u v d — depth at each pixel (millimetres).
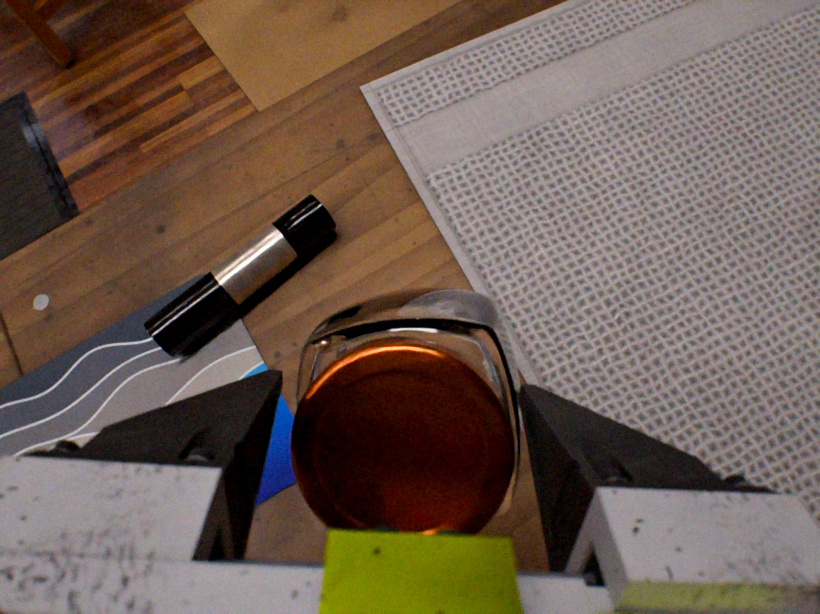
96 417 359
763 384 332
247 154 416
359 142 411
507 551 87
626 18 426
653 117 396
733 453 321
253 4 1653
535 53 421
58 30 1690
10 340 386
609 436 142
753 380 333
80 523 97
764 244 360
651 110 398
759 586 98
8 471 105
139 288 387
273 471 340
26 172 1524
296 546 327
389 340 156
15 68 1655
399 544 87
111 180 1498
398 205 392
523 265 368
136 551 94
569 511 130
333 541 86
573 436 141
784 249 358
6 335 386
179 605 86
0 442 358
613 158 388
